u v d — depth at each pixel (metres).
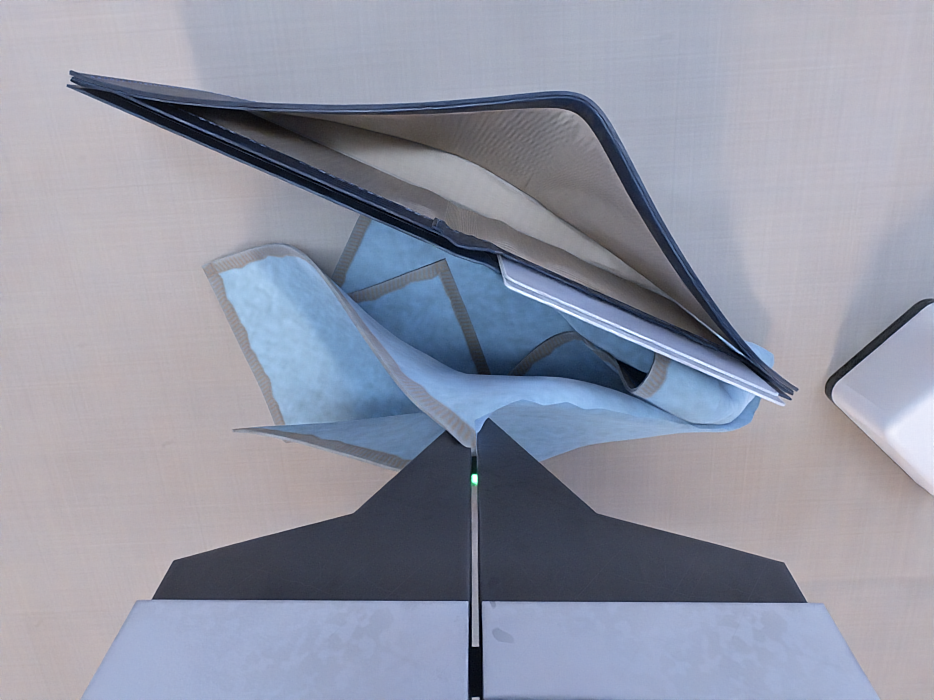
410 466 0.106
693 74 0.209
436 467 0.106
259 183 0.222
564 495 0.095
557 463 0.256
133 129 0.217
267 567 0.077
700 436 0.252
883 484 0.258
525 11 0.204
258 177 0.222
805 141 0.216
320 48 0.208
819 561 0.270
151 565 0.274
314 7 0.204
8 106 0.215
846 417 0.248
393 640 0.065
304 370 0.242
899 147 0.216
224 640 0.066
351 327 0.228
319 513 0.265
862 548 0.268
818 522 0.264
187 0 0.204
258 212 0.225
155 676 0.062
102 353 0.243
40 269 0.233
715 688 0.060
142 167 0.221
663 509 0.263
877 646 0.284
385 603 0.069
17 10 0.205
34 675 0.295
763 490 0.259
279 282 0.229
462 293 0.224
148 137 0.218
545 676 0.061
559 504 0.092
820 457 0.254
